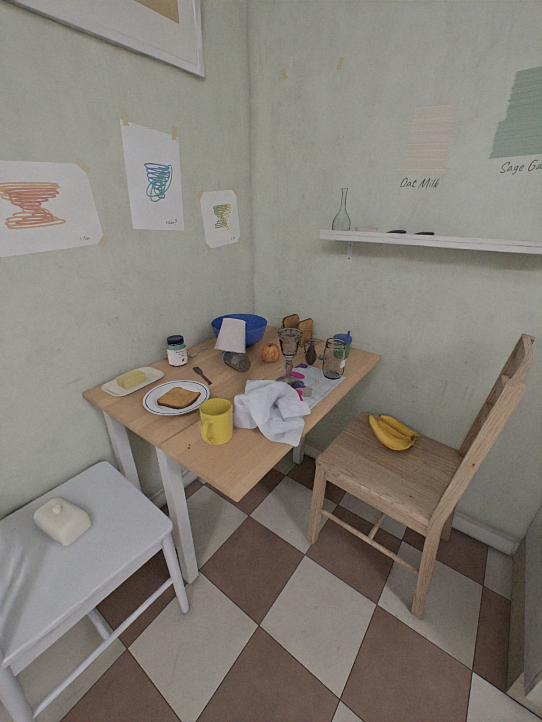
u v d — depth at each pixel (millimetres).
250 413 855
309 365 1213
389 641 1041
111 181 948
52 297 907
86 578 782
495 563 1272
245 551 1307
